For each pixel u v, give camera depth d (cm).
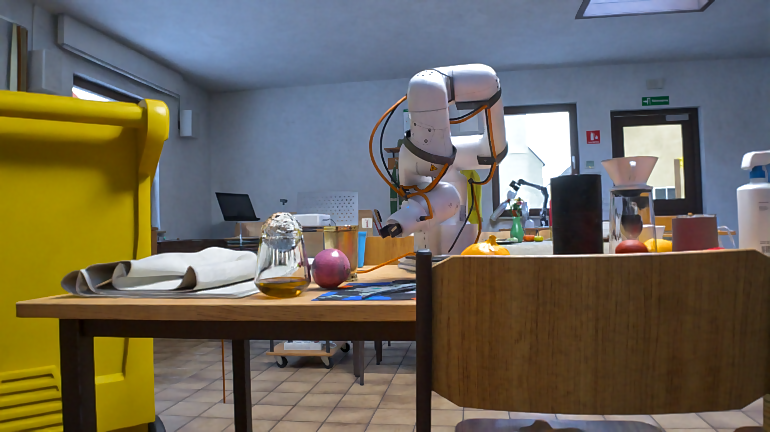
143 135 170.6
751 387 60.4
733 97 572.3
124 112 164.4
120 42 477.0
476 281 63.1
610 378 61.5
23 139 157.3
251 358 354.9
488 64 585.3
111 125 165.6
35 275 158.7
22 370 155.4
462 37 499.5
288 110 653.5
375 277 115.5
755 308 58.7
